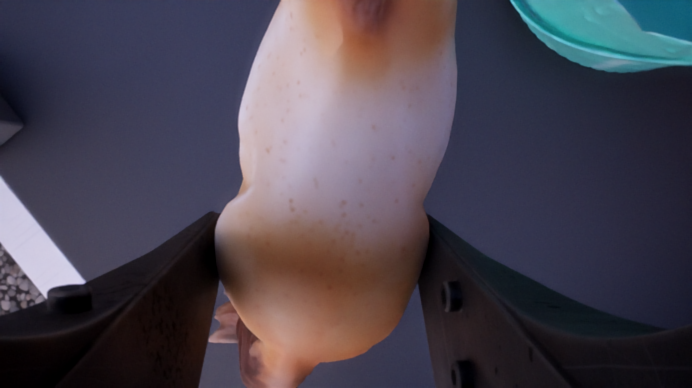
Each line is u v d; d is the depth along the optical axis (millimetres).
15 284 1152
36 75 395
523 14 355
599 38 311
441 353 126
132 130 395
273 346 143
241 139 131
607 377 59
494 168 390
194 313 123
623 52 313
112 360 78
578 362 65
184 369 117
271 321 133
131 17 391
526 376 78
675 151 386
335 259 120
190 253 116
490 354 93
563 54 380
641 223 389
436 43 116
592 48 324
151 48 392
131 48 392
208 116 393
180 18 391
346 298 125
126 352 83
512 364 83
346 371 399
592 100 386
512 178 390
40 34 393
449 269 117
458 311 110
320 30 110
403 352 397
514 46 386
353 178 117
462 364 104
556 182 389
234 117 393
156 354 98
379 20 105
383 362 398
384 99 114
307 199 118
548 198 390
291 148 118
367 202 119
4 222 403
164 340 102
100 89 394
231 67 391
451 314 116
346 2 102
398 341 397
